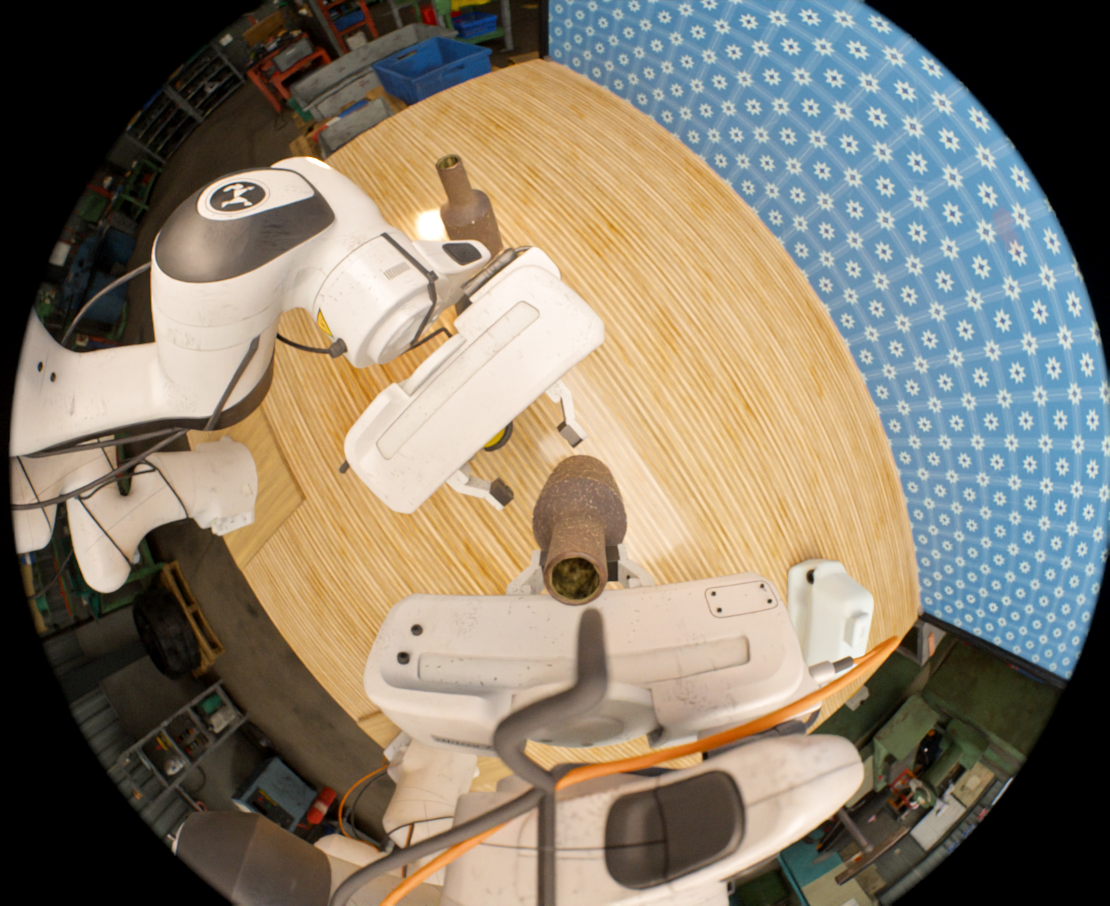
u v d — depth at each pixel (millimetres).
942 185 106
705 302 468
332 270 144
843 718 729
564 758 498
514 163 448
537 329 197
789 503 485
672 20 175
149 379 98
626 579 184
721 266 466
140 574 960
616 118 446
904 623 512
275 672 1331
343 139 767
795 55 118
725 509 482
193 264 65
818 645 389
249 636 1318
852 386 480
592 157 451
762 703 89
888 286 311
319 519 468
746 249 465
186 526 1277
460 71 687
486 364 201
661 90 357
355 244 144
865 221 272
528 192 453
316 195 109
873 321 382
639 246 462
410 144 438
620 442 474
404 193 446
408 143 438
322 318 160
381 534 471
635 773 67
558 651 126
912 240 216
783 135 272
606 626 135
